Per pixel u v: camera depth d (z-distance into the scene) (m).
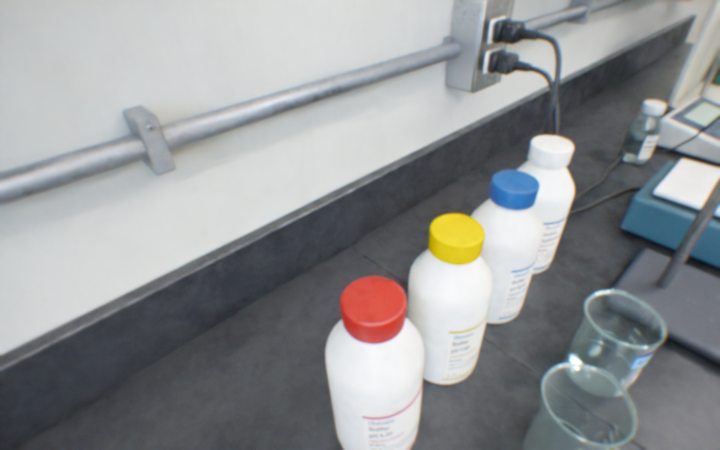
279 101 0.367
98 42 0.283
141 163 0.338
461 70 0.550
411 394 0.279
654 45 1.185
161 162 0.313
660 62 1.243
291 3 0.370
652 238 0.536
